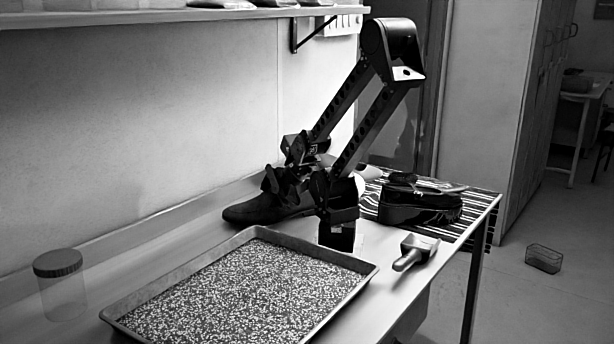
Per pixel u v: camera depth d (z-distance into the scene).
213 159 1.401
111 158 1.124
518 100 2.658
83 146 1.061
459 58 2.779
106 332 0.906
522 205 3.262
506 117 2.718
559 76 3.465
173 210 1.292
